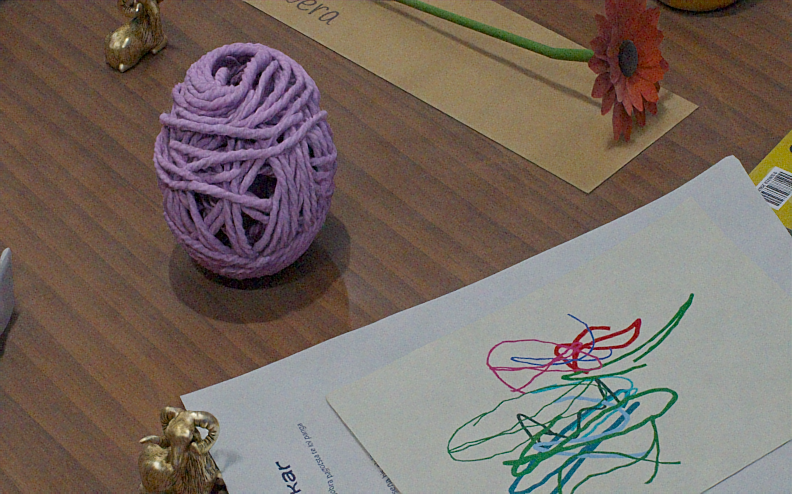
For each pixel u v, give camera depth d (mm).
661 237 1086
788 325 1029
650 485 958
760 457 964
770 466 960
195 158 1059
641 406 998
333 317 1070
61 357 1067
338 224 1126
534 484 966
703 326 1035
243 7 1295
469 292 1072
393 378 1028
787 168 1113
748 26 1228
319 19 1275
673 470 964
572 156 1149
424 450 990
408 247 1106
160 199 1158
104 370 1056
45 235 1144
